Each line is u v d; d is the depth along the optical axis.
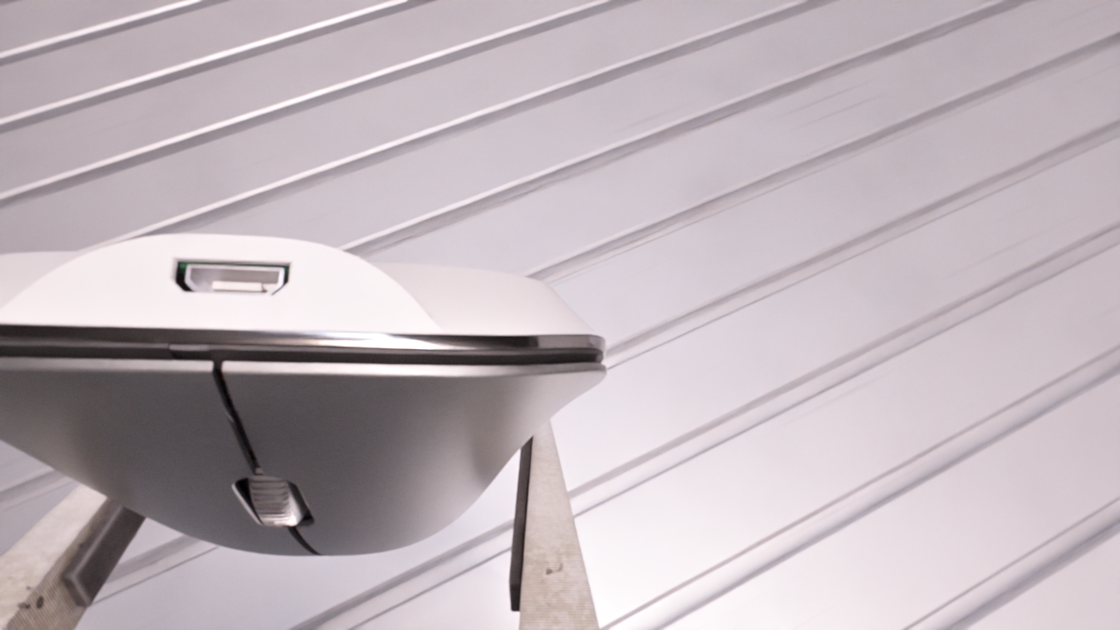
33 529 0.099
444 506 0.085
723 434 0.320
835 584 0.280
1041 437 0.310
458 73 0.404
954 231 0.360
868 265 0.350
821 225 0.360
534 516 0.101
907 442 0.308
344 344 0.057
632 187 0.369
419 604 0.274
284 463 0.067
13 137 0.375
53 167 0.367
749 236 0.356
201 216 0.359
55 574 0.094
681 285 0.342
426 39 0.416
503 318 0.062
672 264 0.347
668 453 0.316
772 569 0.282
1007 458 0.306
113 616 0.269
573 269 0.359
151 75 0.399
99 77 0.396
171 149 0.381
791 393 0.330
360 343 0.057
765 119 0.392
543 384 0.063
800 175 0.390
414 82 0.400
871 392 0.318
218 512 0.076
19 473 0.294
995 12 0.452
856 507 0.306
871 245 0.370
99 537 0.100
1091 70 0.416
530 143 0.381
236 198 0.361
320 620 0.275
